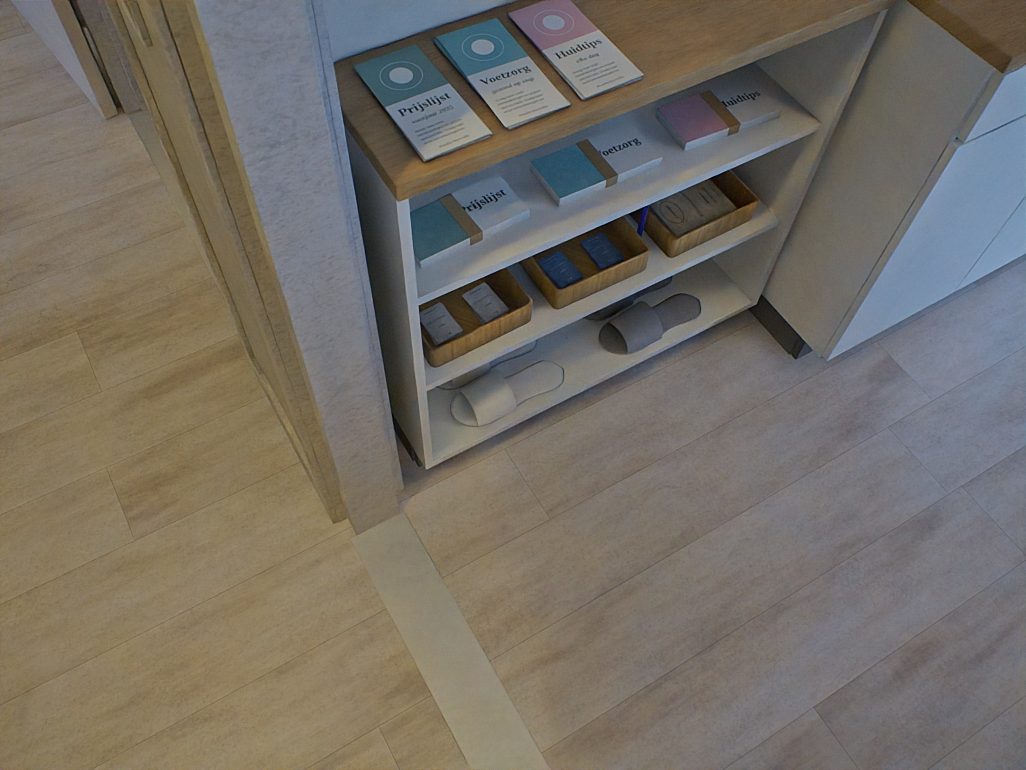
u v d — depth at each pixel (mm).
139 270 2161
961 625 1756
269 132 919
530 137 1173
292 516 1831
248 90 867
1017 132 1525
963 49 1353
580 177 1491
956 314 2174
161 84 1143
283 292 1121
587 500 1873
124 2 983
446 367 1612
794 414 2005
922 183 1530
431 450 1754
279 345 1273
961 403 2036
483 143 1157
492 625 1724
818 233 1820
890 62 1481
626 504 1872
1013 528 1872
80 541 1787
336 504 1757
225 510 1833
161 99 1238
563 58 1244
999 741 1641
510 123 1170
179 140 1266
